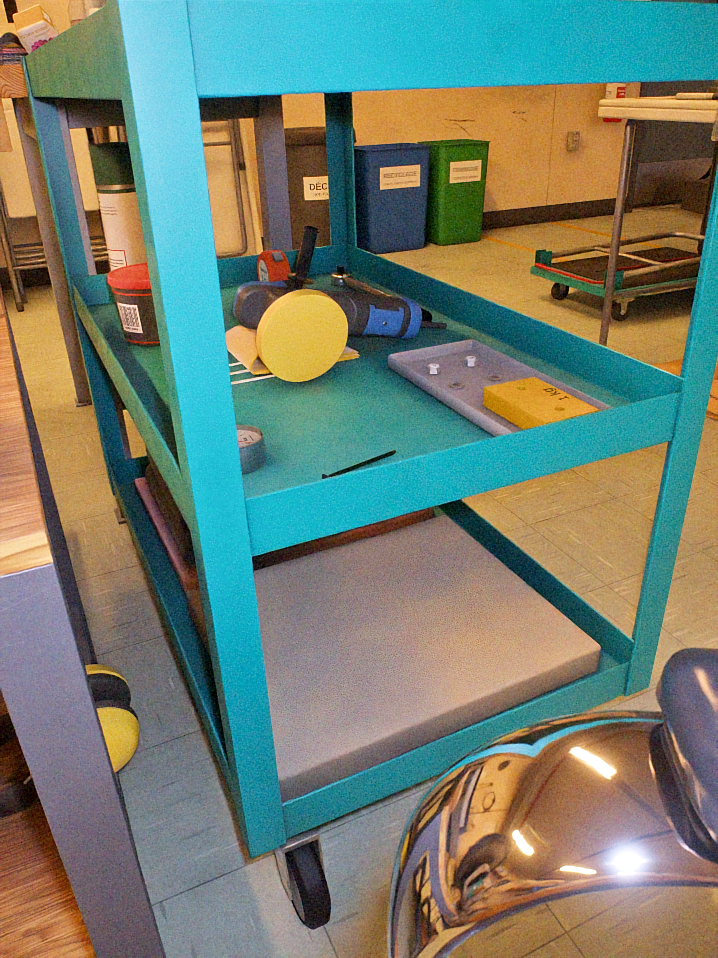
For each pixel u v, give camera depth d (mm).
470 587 961
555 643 862
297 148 3343
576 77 494
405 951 171
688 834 148
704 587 1304
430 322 965
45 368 2422
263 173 1389
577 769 165
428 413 757
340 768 739
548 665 831
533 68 478
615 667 817
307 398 802
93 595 1334
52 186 1081
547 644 861
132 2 367
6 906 662
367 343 961
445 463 586
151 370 895
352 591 961
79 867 446
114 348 974
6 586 351
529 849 155
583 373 826
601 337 2215
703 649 169
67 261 1132
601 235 4111
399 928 176
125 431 1476
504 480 622
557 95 4183
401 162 3645
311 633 891
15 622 361
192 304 444
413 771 737
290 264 1284
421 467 578
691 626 1214
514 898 152
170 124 398
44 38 924
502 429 686
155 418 766
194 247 430
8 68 1106
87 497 1653
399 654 854
